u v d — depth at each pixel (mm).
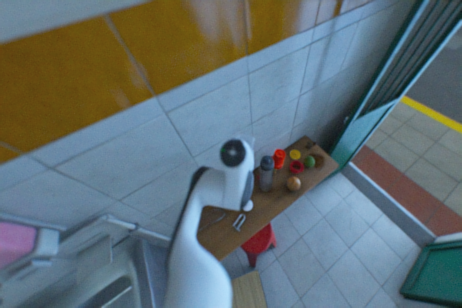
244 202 386
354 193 1660
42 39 248
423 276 1155
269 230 1111
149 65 347
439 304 949
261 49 477
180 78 400
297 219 1571
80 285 669
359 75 976
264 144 855
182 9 318
